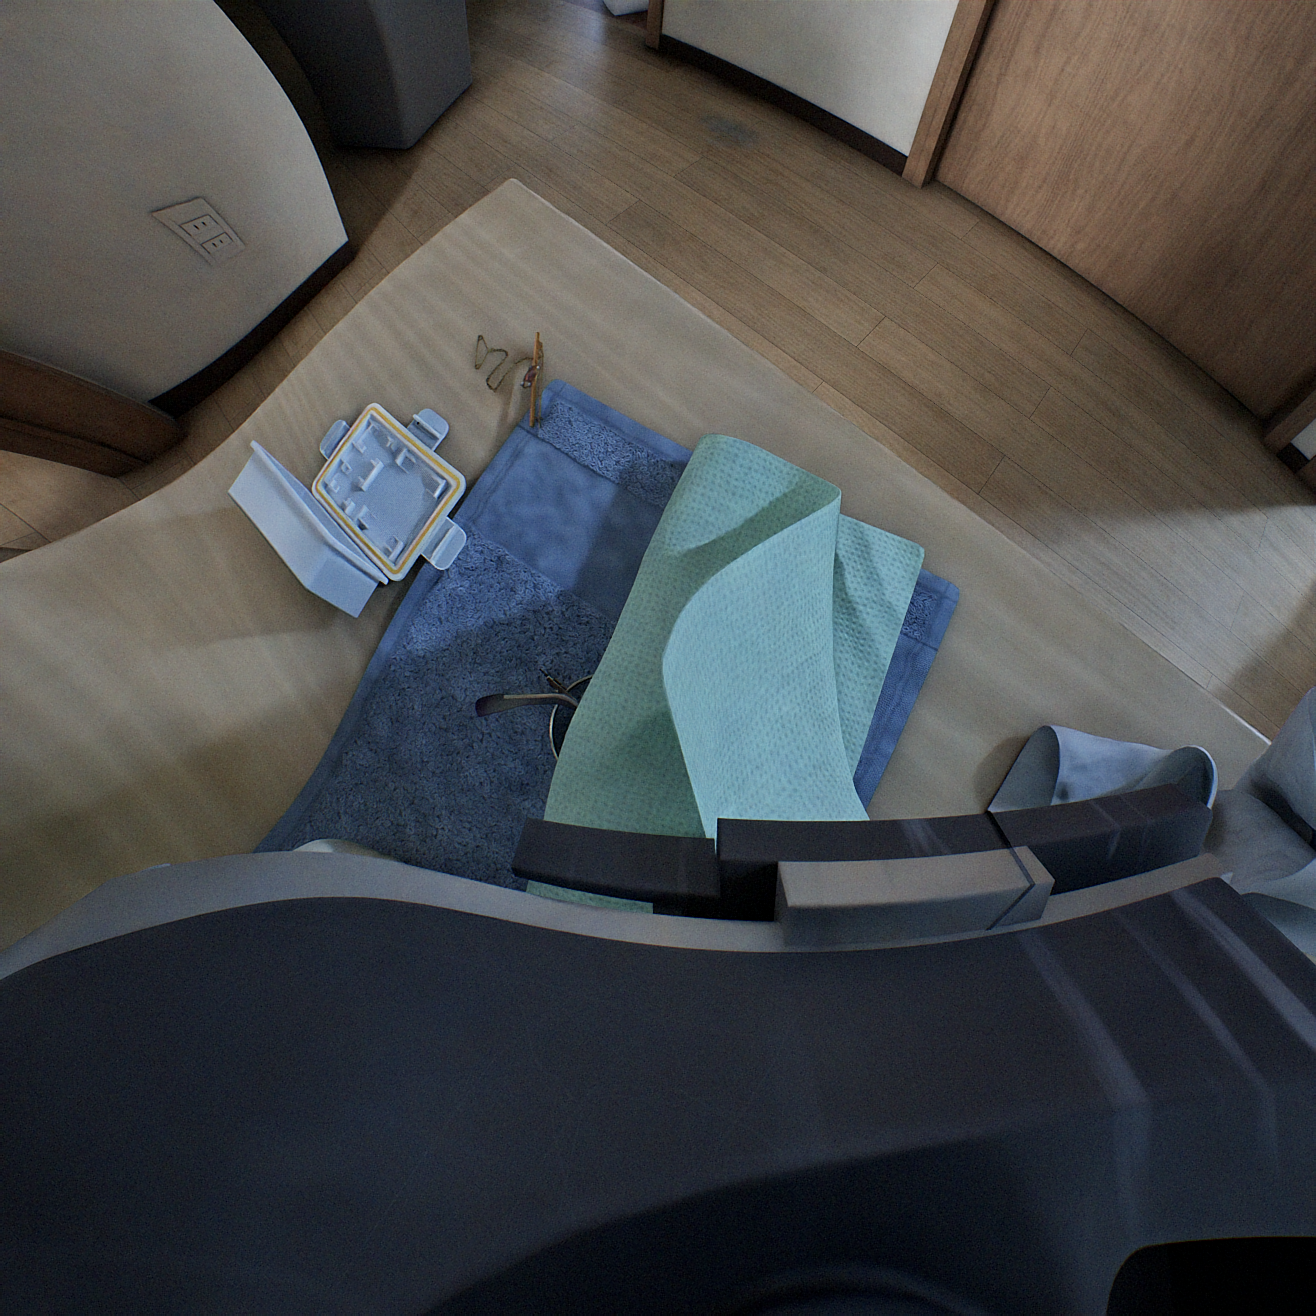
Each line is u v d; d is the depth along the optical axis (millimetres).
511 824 189
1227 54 1016
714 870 55
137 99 810
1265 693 1230
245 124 905
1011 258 1659
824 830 58
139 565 198
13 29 739
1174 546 1360
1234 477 1476
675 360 289
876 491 276
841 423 288
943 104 1494
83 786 168
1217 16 968
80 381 905
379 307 276
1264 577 1364
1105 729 244
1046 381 1497
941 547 270
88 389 901
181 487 214
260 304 1131
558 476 252
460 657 213
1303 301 1276
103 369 949
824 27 1523
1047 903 53
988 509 1327
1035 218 1637
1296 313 1309
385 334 270
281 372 1180
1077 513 1356
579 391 270
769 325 1439
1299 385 1419
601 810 176
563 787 180
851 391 1398
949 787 227
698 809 119
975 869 52
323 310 1273
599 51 1848
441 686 207
